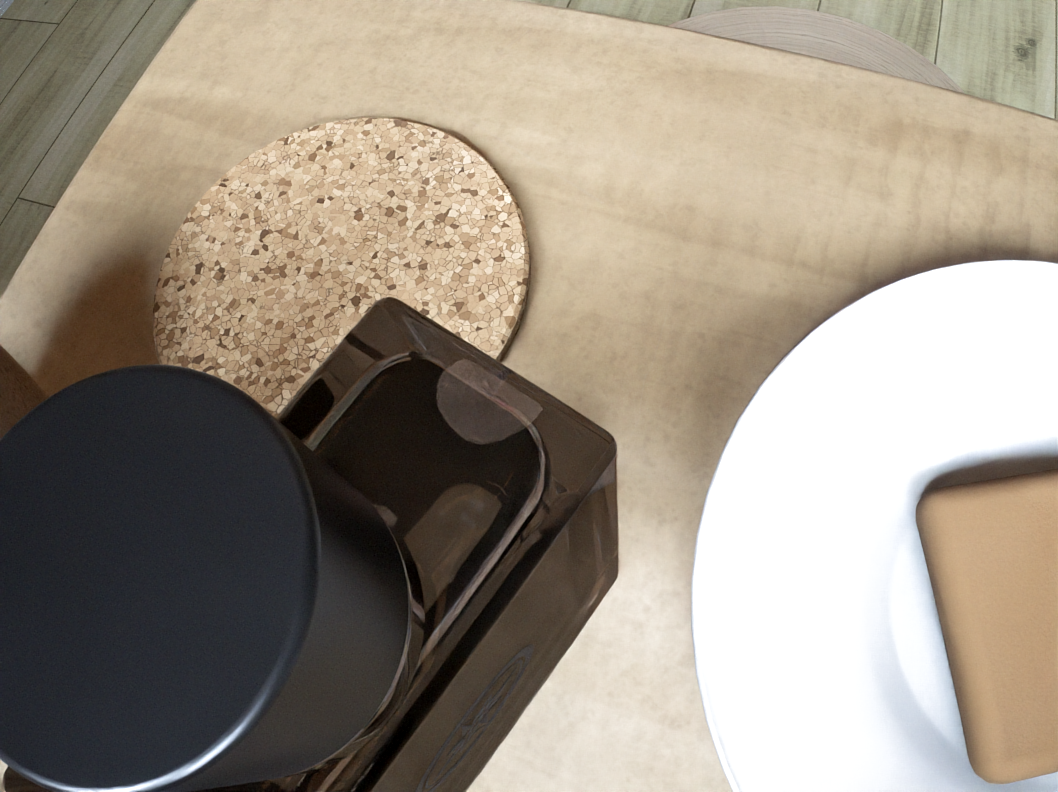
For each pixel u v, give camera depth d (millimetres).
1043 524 138
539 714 152
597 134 203
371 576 60
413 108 213
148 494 51
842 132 196
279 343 182
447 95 213
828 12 1175
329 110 216
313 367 179
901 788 129
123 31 1332
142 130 222
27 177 1221
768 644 137
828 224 186
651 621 157
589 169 199
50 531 51
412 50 222
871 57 568
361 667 59
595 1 1227
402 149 200
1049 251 178
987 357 155
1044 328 154
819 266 182
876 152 193
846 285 180
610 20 218
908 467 152
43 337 198
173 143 218
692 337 179
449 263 186
